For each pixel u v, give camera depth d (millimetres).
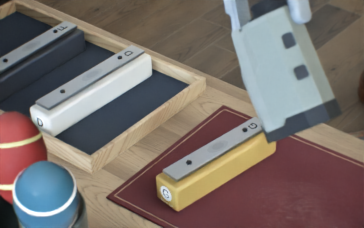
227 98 1495
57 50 1559
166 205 1278
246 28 877
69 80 1541
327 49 3210
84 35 1642
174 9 3486
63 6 3536
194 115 1459
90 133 1416
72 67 1574
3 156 1025
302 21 864
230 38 3296
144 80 1533
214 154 1286
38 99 1408
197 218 1254
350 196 1280
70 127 1431
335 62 3140
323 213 1253
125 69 1488
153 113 1419
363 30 3306
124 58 1496
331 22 3362
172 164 1271
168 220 1253
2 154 1025
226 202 1279
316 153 1362
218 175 1292
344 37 3272
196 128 1424
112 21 3428
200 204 1277
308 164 1341
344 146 1380
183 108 1476
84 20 3441
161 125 1440
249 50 880
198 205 1276
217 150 1293
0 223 1097
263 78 876
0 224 1097
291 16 865
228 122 1434
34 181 949
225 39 3292
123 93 1503
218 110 1461
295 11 860
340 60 3149
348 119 2868
